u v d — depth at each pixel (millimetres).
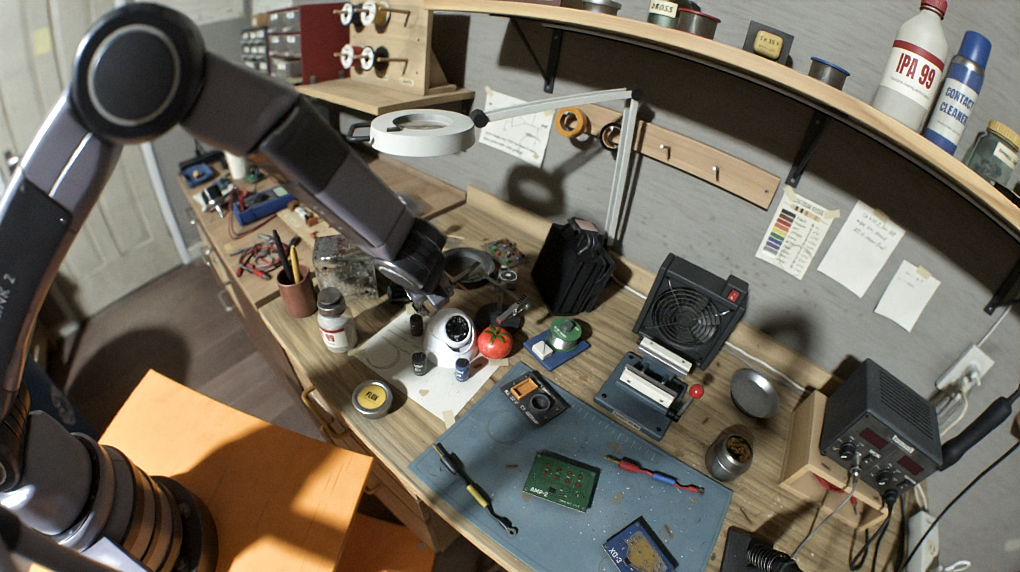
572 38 636
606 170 741
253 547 362
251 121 181
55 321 1060
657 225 730
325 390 510
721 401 593
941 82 288
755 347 678
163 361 1245
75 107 94
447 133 456
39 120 687
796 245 566
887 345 511
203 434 463
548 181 841
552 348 634
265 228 800
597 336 681
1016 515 318
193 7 1099
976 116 267
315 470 476
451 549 993
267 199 834
